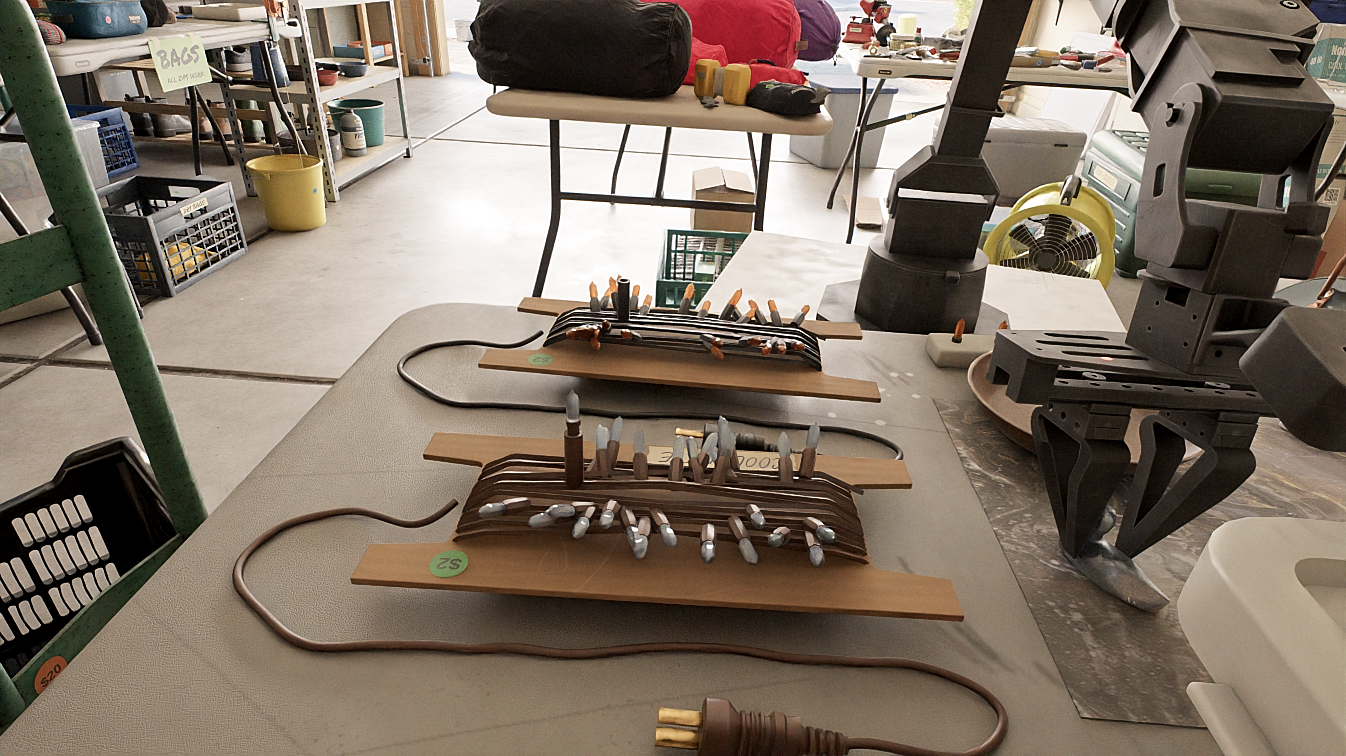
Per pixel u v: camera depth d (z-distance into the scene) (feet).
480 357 1.786
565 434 1.131
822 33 7.548
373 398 1.600
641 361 1.653
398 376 1.688
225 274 8.136
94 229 1.553
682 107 5.070
